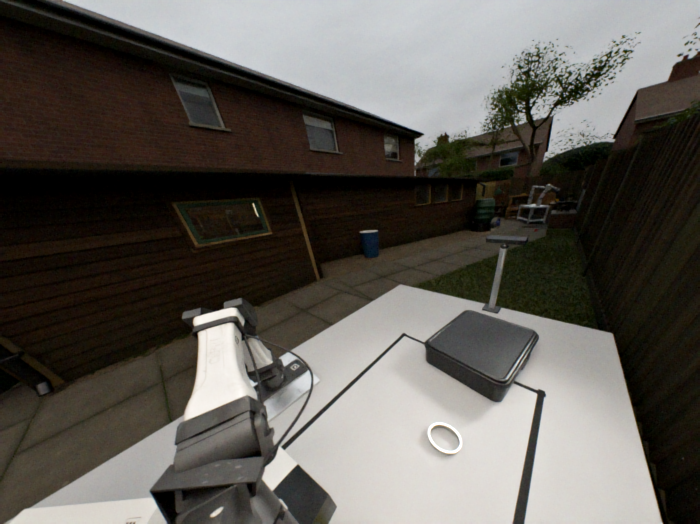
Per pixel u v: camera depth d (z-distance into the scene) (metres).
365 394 0.561
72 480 0.958
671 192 1.140
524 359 0.528
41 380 1.448
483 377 0.490
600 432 0.423
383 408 0.518
